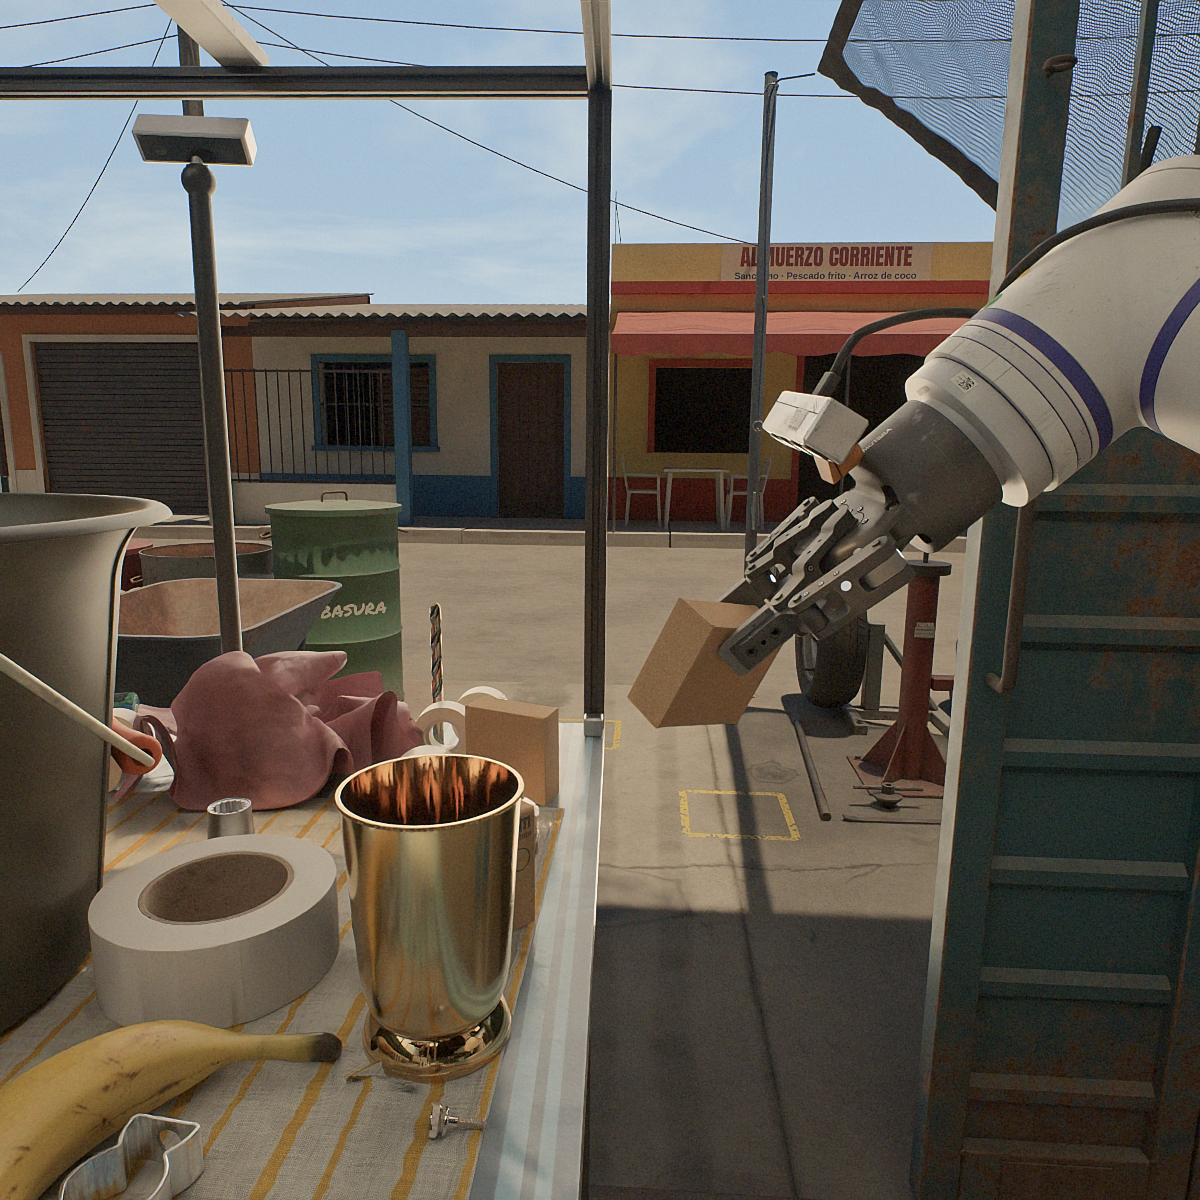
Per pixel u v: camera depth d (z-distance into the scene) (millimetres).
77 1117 312
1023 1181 1115
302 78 723
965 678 1012
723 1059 1469
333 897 445
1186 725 1020
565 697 3559
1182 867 1048
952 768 1048
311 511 3080
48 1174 299
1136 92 896
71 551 370
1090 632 995
